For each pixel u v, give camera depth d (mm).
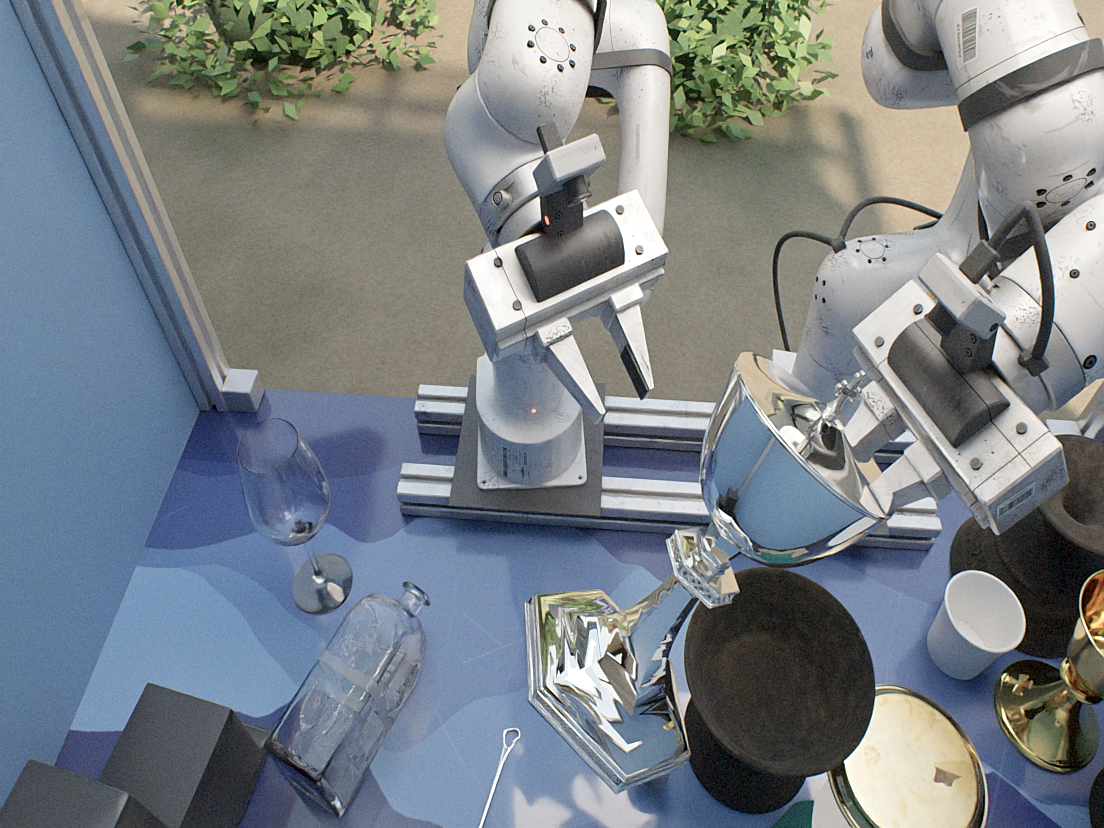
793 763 663
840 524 421
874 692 661
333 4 2873
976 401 439
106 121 759
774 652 751
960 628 854
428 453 1006
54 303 754
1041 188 478
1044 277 401
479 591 893
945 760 767
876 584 894
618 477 983
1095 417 957
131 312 882
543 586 897
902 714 794
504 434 868
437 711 814
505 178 534
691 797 763
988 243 413
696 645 707
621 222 547
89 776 776
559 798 763
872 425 500
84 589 819
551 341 522
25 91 702
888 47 596
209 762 674
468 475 929
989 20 489
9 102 684
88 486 819
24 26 692
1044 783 765
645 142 727
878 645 851
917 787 752
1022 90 462
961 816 736
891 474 482
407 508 942
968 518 943
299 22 2842
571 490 916
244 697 823
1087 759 770
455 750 791
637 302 542
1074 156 456
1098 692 693
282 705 818
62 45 702
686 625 868
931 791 750
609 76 751
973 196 707
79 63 715
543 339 521
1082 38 469
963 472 445
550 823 750
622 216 549
